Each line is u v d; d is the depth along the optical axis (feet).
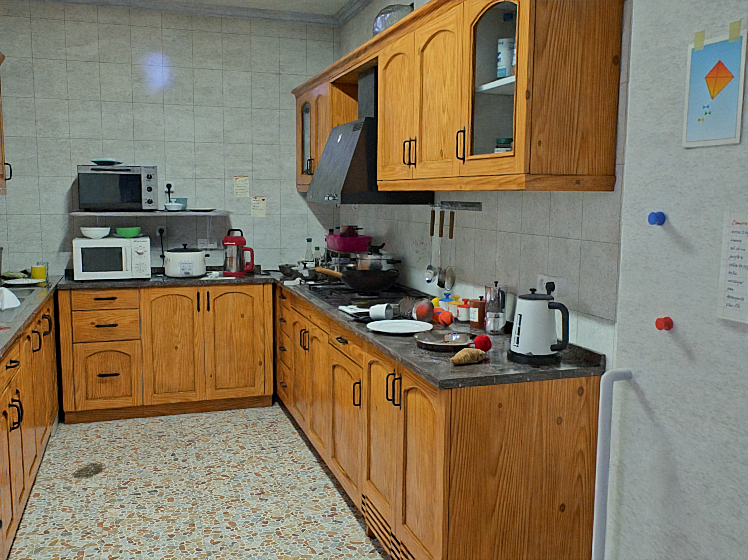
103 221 15.573
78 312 14.114
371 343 8.946
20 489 9.538
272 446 13.324
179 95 15.769
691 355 3.399
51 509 10.603
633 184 3.756
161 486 11.467
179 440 13.604
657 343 3.620
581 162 7.174
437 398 7.177
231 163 16.310
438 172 8.933
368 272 12.606
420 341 8.276
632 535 3.853
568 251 8.173
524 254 9.103
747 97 3.044
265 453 12.962
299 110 16.244
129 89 15.423
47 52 14.827
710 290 3.274
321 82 14.239
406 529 8.174
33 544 9.547
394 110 10.399
